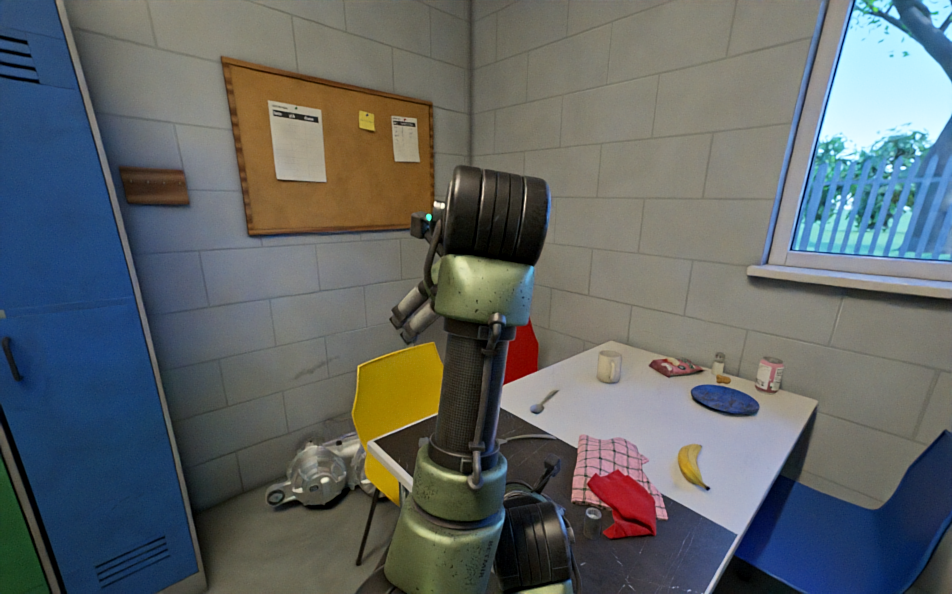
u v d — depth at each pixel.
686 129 1.456
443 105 2.130
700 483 0.855
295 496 1.705
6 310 0.956
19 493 1.038
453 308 0.287
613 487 0.837
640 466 0.908
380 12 1.807
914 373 1.143
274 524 1.679
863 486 1.270
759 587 1.445
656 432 1.083
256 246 1.669
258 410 1.818
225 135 1.518
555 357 2.121
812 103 1.252
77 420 1.078
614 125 1.654
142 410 1.166
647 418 1.153
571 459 0.963
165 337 1.526
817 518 1.166
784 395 1.307
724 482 0.892
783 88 1.238
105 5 1.258
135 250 1.416
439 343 2.295
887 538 1.048
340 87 1.744
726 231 1.419
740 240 1.392
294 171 1.693
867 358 1.206
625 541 0.730
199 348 1.609
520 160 2.058
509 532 0.386
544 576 0.378
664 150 1.526
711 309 1.503
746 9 1.273
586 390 1.321
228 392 1.717
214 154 1.508
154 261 1.457
